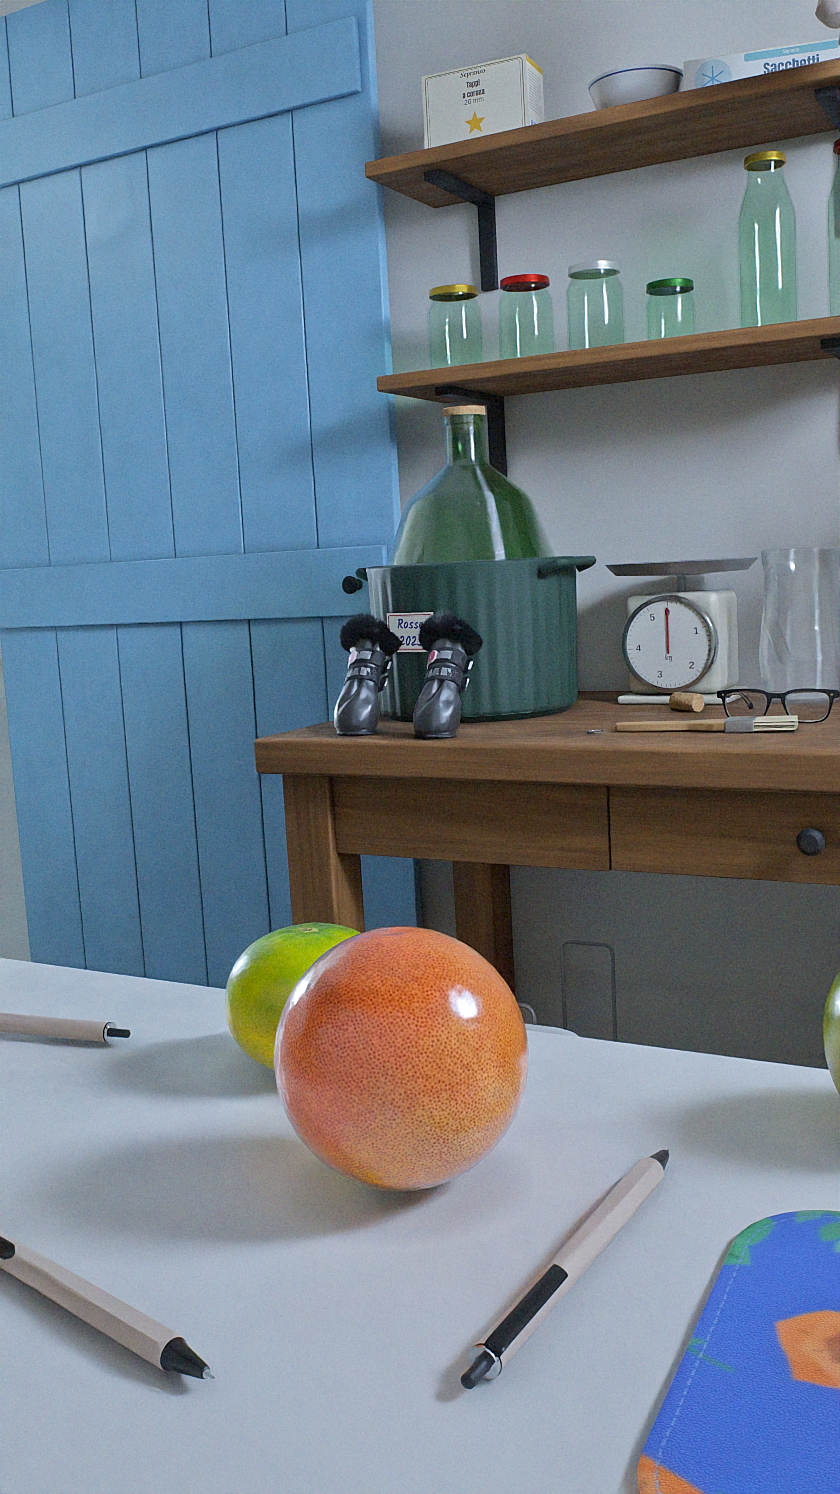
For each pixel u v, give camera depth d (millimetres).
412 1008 395
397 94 2044
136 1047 576
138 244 2233
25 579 2447
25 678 2502
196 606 2263
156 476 2283
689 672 1751
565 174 1891
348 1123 393
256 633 2227
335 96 2002
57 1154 471
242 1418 316
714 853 1416
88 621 2387
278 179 2083
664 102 1641
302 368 2110
